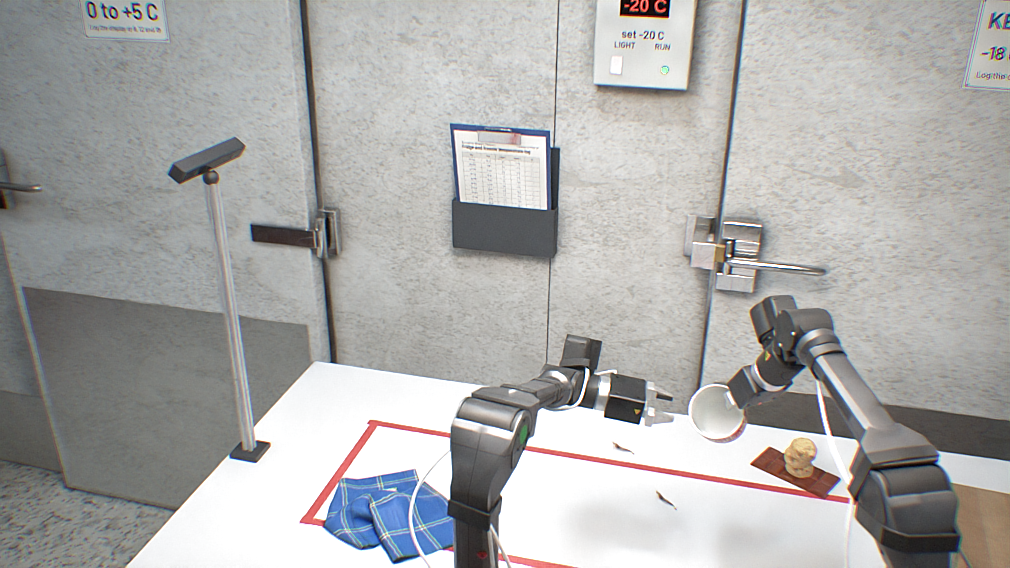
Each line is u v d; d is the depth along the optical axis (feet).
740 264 6.017
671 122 6.201
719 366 6.651
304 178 6.915
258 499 5.256
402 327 7.543
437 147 6.750
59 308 8.182
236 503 5.220
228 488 5.348
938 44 5.328
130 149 7.217
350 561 4.783
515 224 6.724
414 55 6.485
